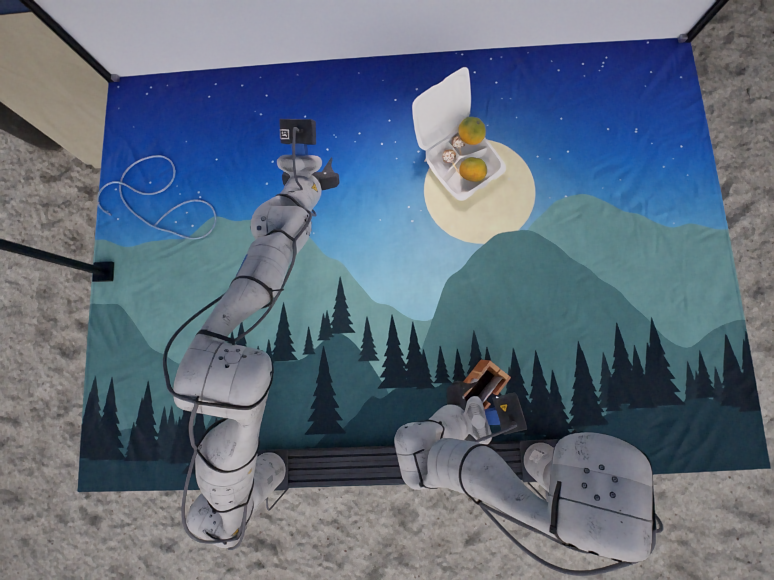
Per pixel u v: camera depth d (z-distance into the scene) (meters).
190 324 1.138
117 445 1.093
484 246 1.136
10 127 1.849
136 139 1.240
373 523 1.735
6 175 2.087
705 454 1.022
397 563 1.705
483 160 1.177
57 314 1.951
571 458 0.383
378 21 1.116
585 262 1.116
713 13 1.106
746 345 1.061
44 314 1.954
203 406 0.462
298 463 1.036
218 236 1.176
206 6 1.039
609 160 1.160
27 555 1.775
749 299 1.815
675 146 1.158
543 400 1.062
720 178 1.912
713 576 1.640
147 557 1.753
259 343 1.120
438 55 1.240
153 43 1.152
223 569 1.731
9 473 1.838
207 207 1.193
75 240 2.009
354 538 1.729
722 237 1.110
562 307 1.099
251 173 1.204
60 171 2.076
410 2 1.058
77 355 1.913
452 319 1.107
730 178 1.909
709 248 1.107
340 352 1.106
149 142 1.236
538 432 1.050
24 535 1.790
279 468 0.989
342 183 1.186
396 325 1.111
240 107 1.241
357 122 1.215
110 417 1.106
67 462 1.834
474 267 1.128
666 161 1.152
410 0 1.052
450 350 1.094
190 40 1.149
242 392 0.461
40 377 1.904
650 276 1.102
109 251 1.185
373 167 1.189
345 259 1.148
